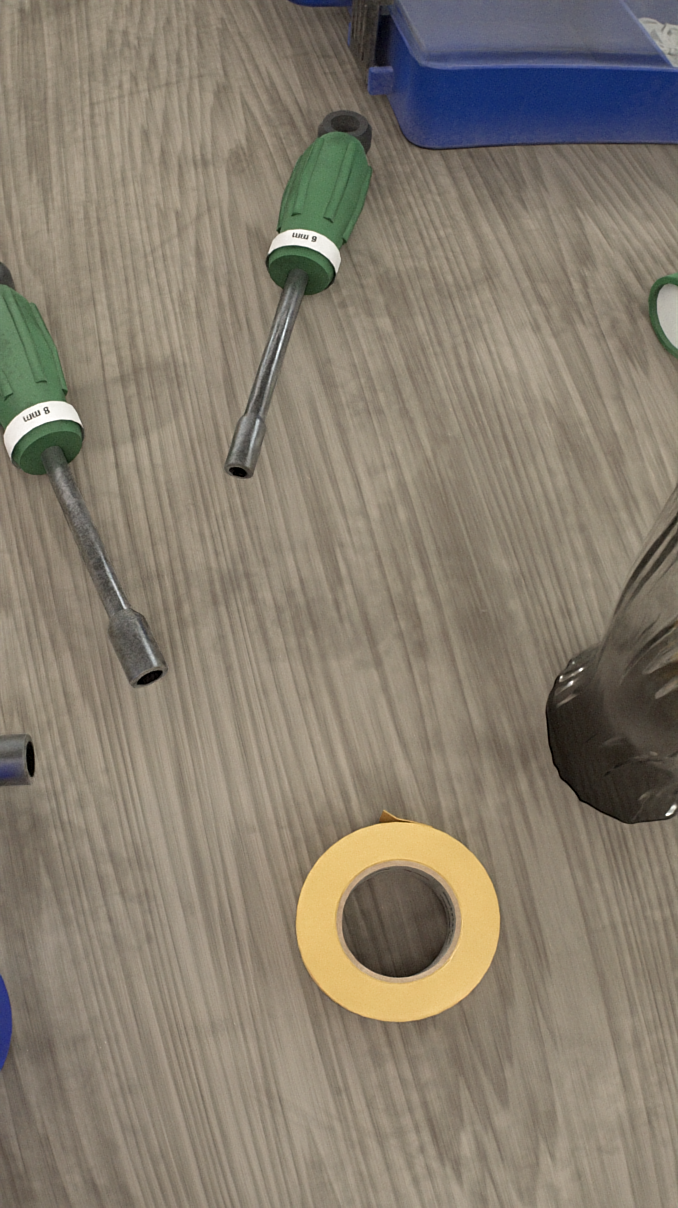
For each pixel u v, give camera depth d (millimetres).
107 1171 276
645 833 324
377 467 369
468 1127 287
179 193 418
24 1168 275
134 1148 280
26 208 414
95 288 396
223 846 317
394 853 300
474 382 385
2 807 318
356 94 449
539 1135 286
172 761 327
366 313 395
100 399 376
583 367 391
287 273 383
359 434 374
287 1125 285
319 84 452
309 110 443
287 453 370
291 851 318
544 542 361
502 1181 280
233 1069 291
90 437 369
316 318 393
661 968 307
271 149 431
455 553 358
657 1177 280
